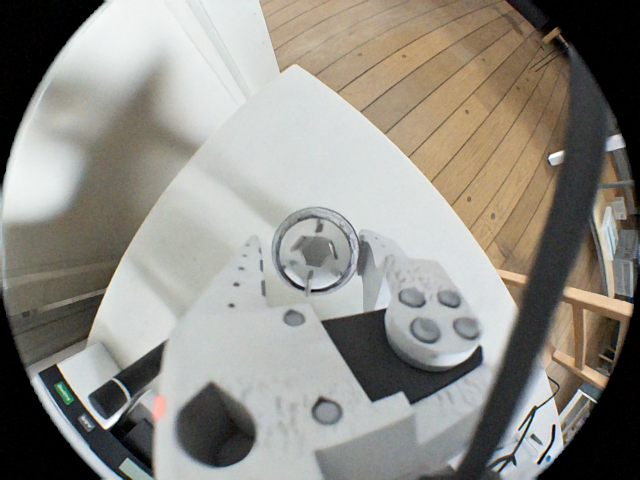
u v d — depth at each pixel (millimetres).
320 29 853
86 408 94
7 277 134
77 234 327
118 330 172
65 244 299
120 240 501
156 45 214
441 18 822
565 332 895
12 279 149
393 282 53
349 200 161
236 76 439
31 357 152
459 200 882
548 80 808
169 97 336
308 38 858
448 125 866
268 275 165
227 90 460
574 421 682
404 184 160
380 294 67
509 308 162
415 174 159
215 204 163
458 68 844
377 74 862
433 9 818
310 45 860
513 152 860
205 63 336
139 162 395
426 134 872
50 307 985
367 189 160
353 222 162
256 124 160
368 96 870
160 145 419
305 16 848
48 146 154
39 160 148
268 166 161
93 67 146
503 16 782
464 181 877
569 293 327
